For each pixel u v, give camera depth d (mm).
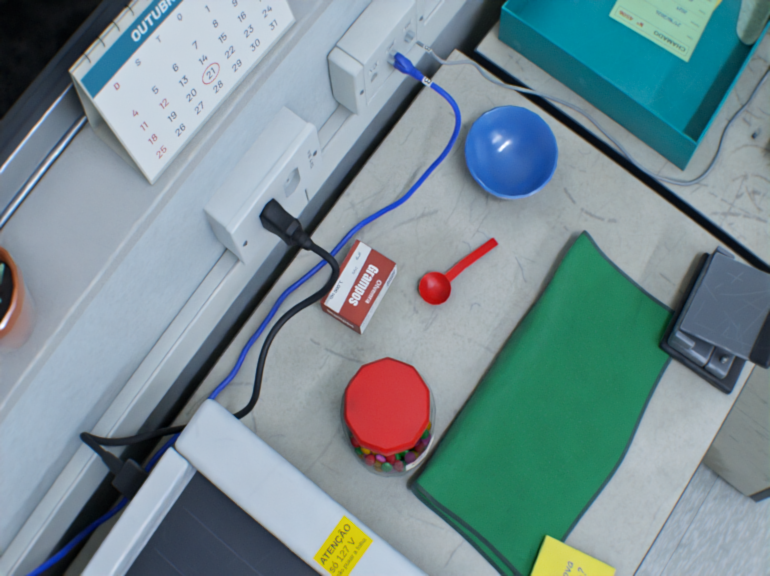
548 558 869
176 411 1012
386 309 957
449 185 996
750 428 1350
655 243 973
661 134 971
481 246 969
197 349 910
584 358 934
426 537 890
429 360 941
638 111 968
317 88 866
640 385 923
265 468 727
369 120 975
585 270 956
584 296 953
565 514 890
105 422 841
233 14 679
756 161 1000
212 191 795
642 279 962
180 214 767
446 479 893
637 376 925
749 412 1309
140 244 734
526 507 891
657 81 1026
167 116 675
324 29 806
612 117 1012
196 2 645
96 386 802
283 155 808
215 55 685
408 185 997
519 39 1018
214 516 742
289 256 1057
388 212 988
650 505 894
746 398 1280
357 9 841
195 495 749
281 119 820
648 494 897
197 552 733
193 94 686
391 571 702
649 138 993
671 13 1052
